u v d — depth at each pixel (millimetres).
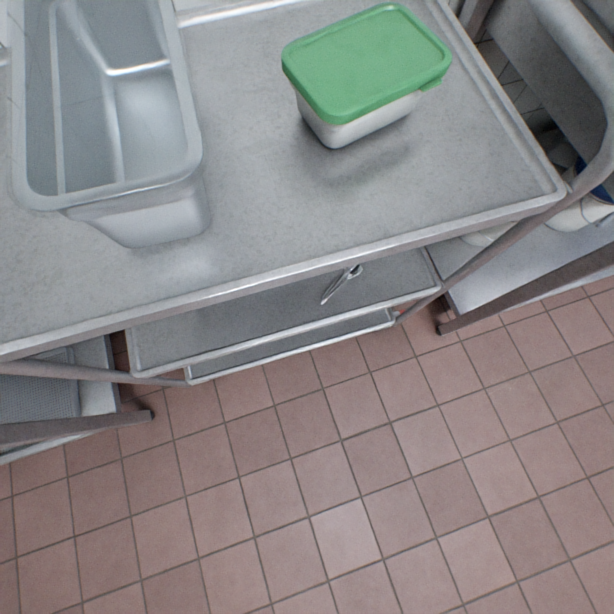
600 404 1082
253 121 408
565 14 320
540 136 1165
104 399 873
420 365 1128
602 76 302
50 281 346
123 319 320
